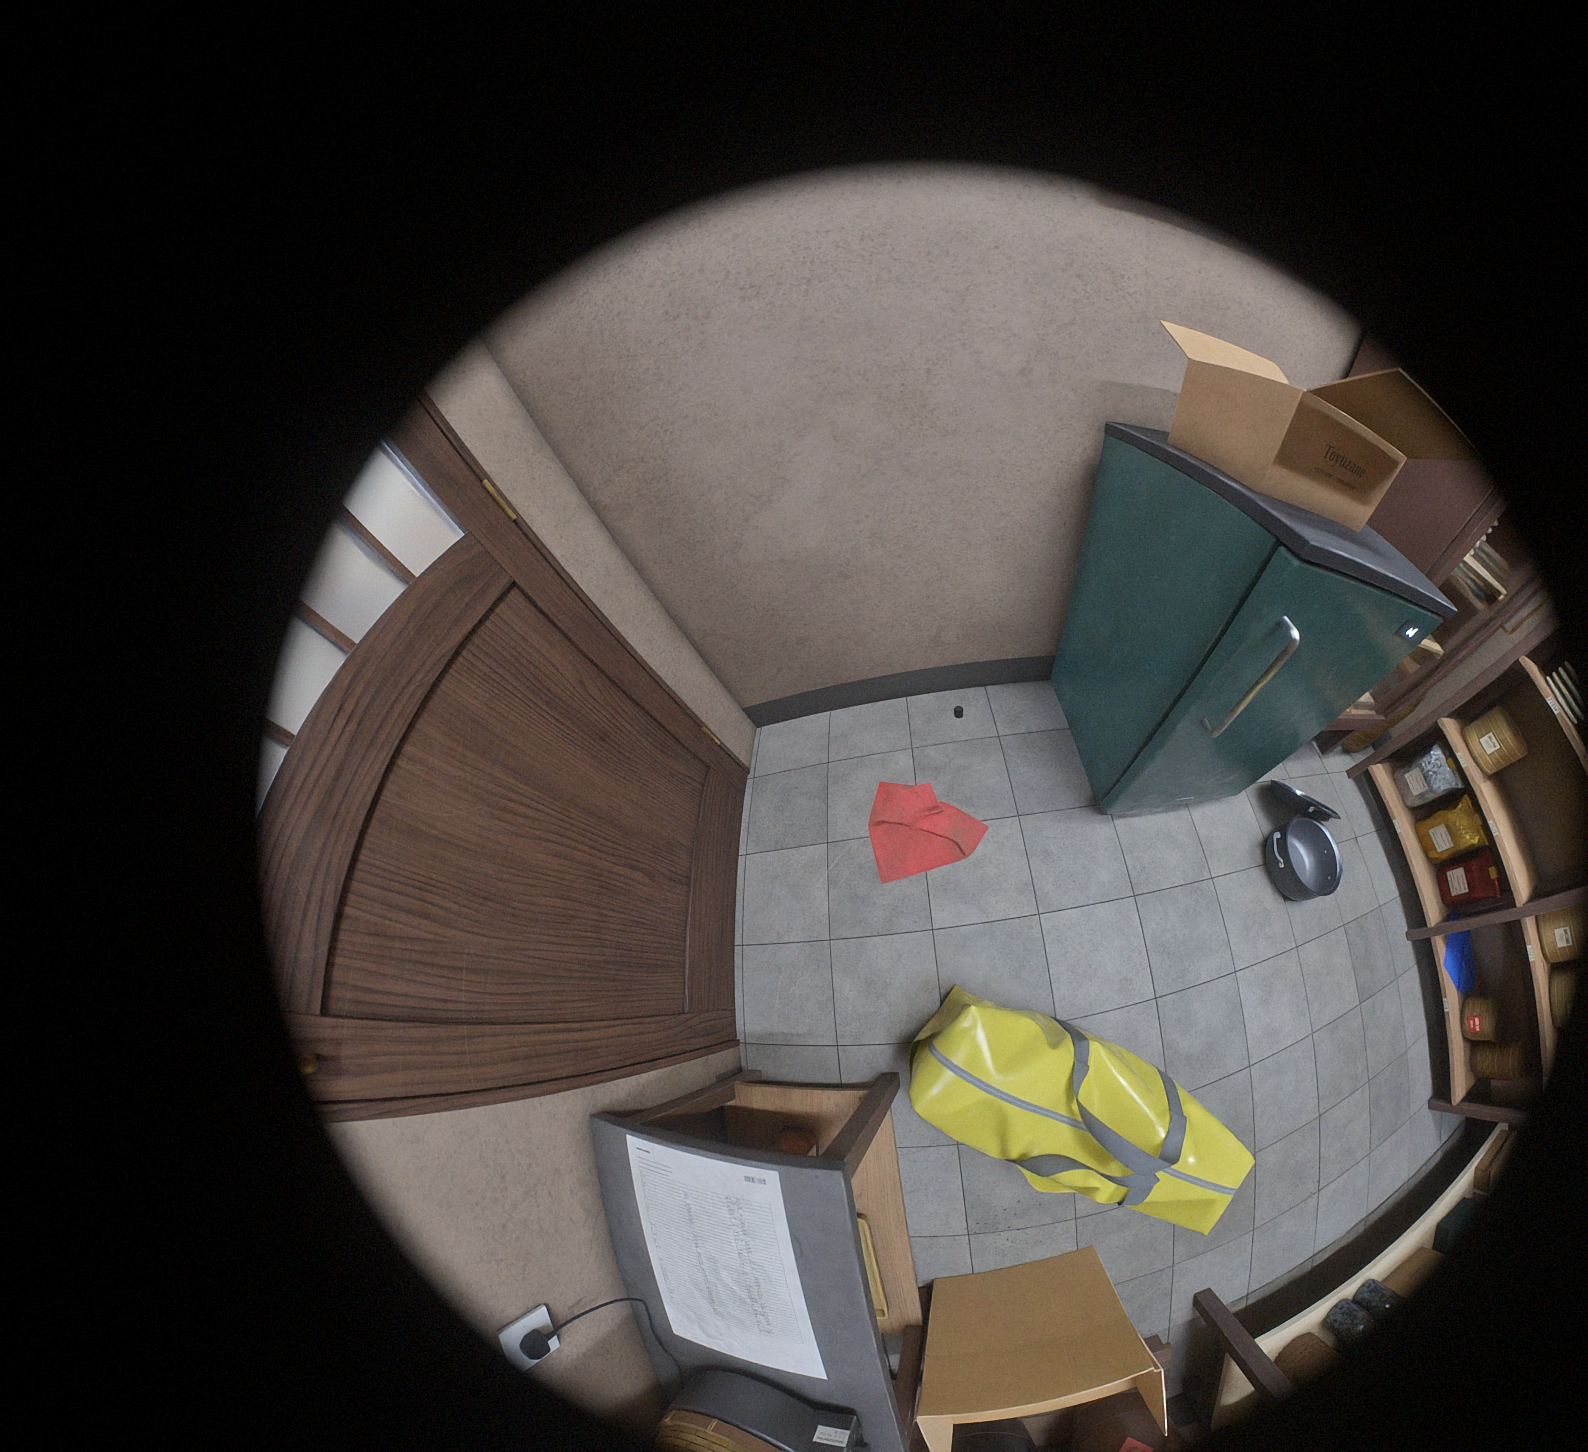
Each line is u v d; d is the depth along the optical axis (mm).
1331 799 900
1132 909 882
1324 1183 428
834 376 333
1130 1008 786
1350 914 742
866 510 608
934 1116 492
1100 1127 422
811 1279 252
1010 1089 487
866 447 474
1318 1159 473
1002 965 873
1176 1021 752
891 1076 760
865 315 236
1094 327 236
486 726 301
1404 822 690
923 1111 494
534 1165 219
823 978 905
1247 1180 520
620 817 602
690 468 426
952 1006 754
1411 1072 459
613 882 563
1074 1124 494
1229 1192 337
